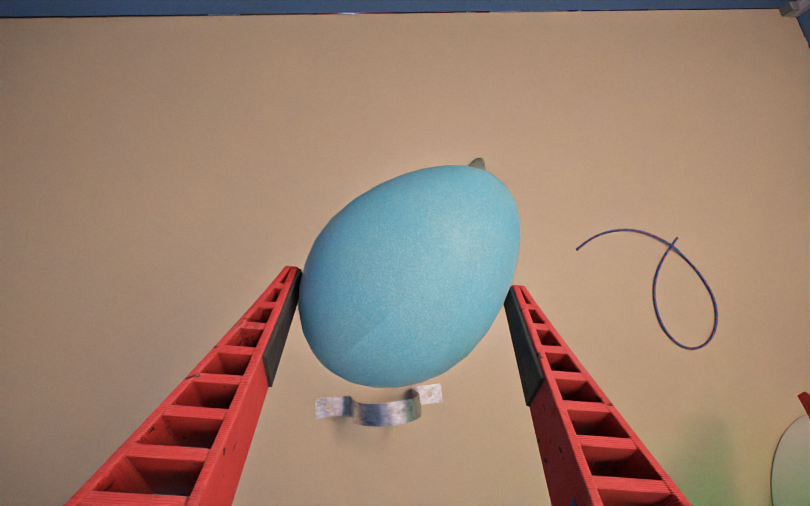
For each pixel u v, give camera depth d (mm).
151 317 366
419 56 496
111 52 408
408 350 95
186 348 368
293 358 388
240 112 427
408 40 497
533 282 467
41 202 365
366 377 102
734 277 541
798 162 620
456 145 481
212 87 425
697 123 586
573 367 96
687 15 632
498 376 433
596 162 526
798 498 454
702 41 627
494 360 436
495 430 420
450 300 94
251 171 416
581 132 531
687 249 532
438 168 113
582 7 572
